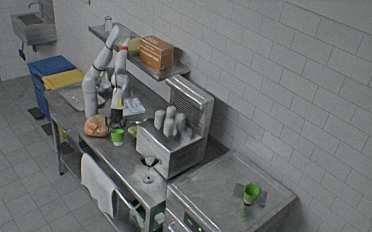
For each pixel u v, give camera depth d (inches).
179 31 90.00
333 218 72.33
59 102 104.53
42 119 152.74
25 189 121.28
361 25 55.80
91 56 133.91
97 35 101.90
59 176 127.74
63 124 103.66
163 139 81.91
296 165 75.18
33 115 148.42
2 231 107.44
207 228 67.78
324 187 71.50
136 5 100.63
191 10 84.13
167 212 78.32
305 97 67.97
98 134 93.52
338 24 58.28
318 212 74.81
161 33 96.01
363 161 63.14
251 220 69.56
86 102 97.07
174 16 89.57
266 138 79.22
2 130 144.15
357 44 57.23
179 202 72.79
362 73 58.15
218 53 81.96
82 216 115.07
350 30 57.35
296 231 81.60
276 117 75.04
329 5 58.62
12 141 139.62
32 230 108.88
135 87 115.74
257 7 69.59
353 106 61.20
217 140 92.34
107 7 113.18
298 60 66.48
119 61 84.21
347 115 62.59
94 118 94.15
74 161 122.15
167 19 92.09
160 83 104.33
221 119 88.77
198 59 87.97
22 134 143.57
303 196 76.52
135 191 80.31
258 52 73.03
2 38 162.56
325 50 61.74
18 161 131.37
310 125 69.19
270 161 80.61
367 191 64.48
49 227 110.40
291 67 68.16
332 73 62.15
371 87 57.78
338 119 64.18
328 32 60.27
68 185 124.85
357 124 61.72
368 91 58.37
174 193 73.16
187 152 83.28
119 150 90.71
